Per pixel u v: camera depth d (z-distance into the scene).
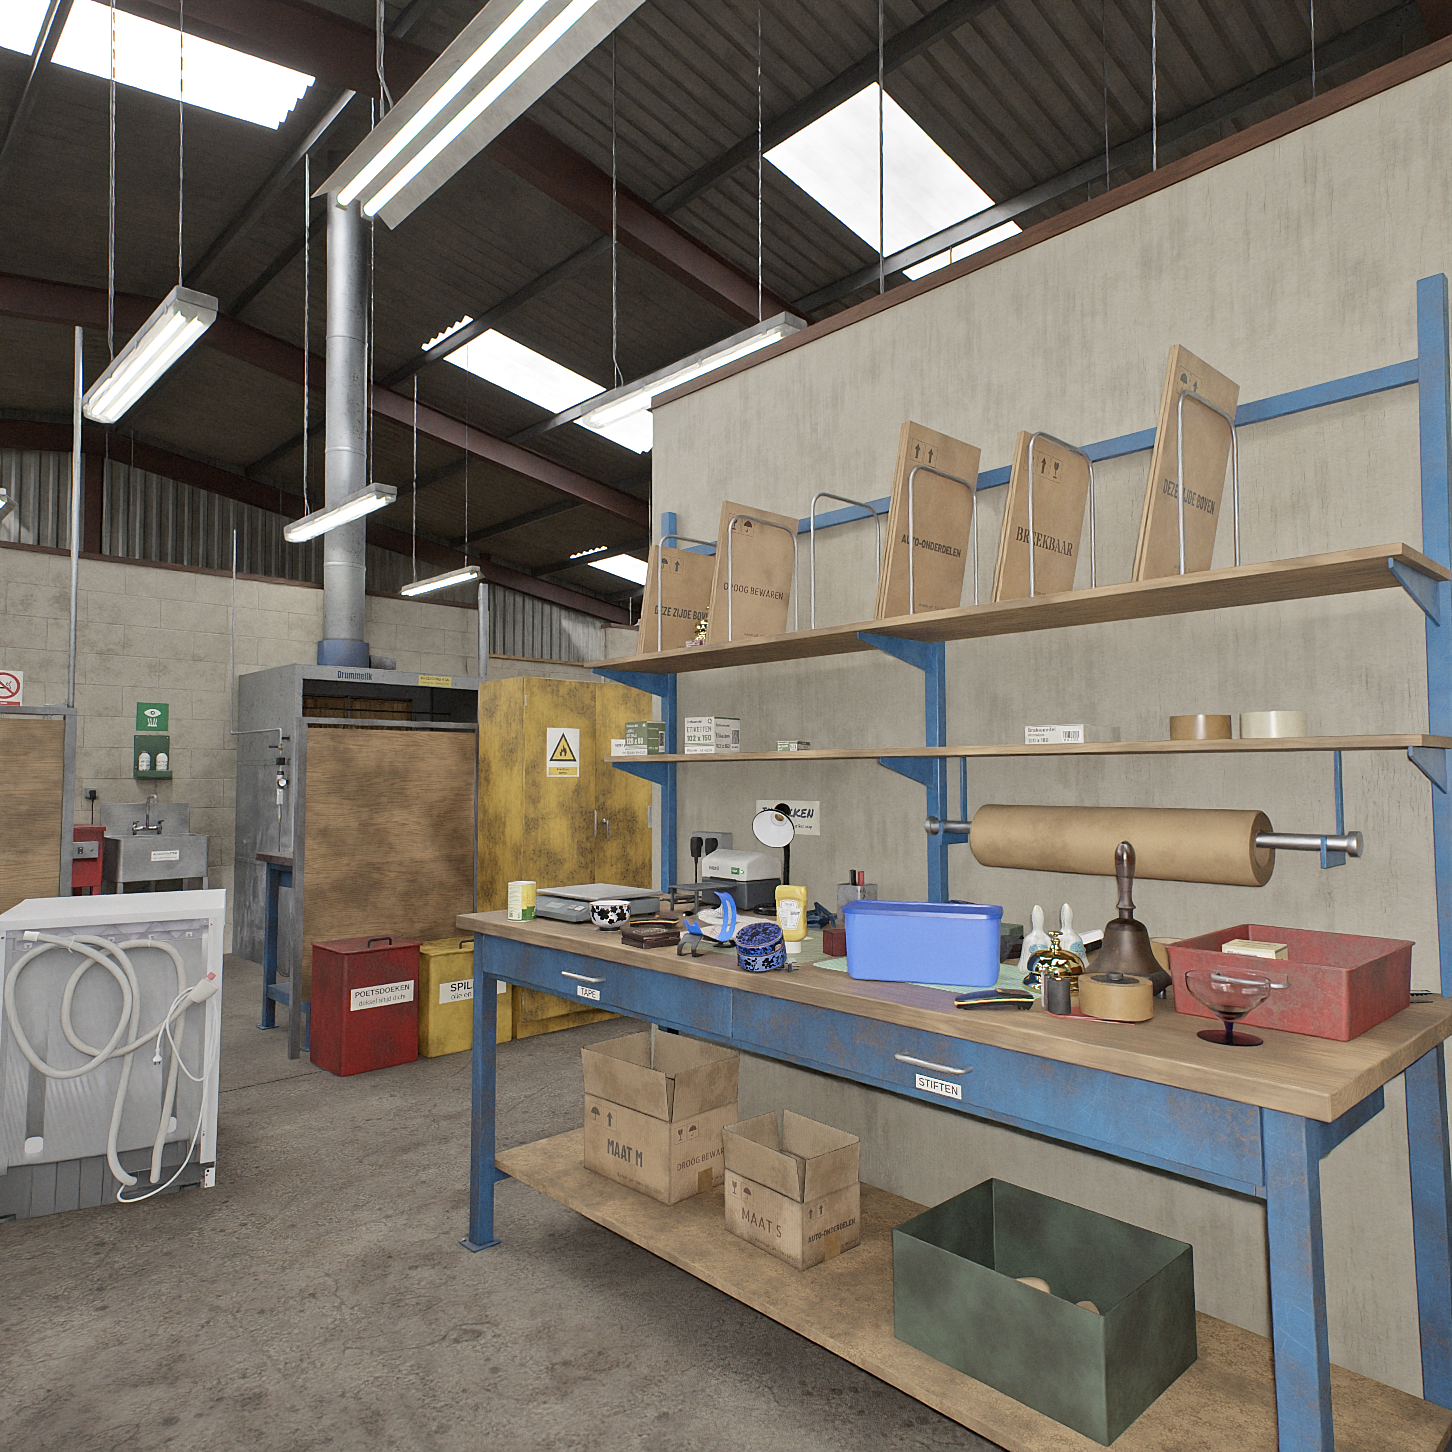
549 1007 5.023
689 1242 2.308
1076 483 2.260
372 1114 3.854
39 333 10.845
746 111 7.020
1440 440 1.825
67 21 6.271
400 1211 2.998
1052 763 2.392
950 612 2.186
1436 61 1.888
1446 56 1.878
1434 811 1.811
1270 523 2.063
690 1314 2.420
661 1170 2.522
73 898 3.529
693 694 3.344
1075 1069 1.521
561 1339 2.319
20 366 11.746
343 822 4.820
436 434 11.869
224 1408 2.091
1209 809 1.997
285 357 10.703
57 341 11.103
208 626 7.411
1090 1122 1.502
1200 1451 1.617
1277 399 2.031
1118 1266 1.974
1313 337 2.020
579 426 12.227
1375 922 1.908
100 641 6.940
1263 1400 1.749
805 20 6.290
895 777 2.726
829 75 6.691
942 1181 2.579
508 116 2.471
